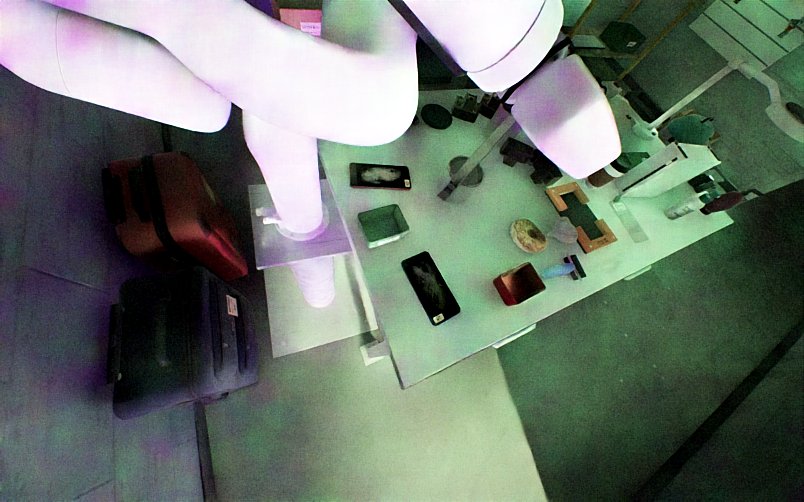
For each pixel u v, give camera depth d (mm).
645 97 2997
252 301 1190
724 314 1909
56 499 458
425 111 753
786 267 2360
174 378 612
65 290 584
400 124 186
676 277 1948
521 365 1374
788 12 2102
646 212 826
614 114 1042
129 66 248
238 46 135
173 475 748
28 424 449
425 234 590
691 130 2140
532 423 1266
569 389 1384
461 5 156
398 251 556
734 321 1904
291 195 453
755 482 1087
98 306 659
